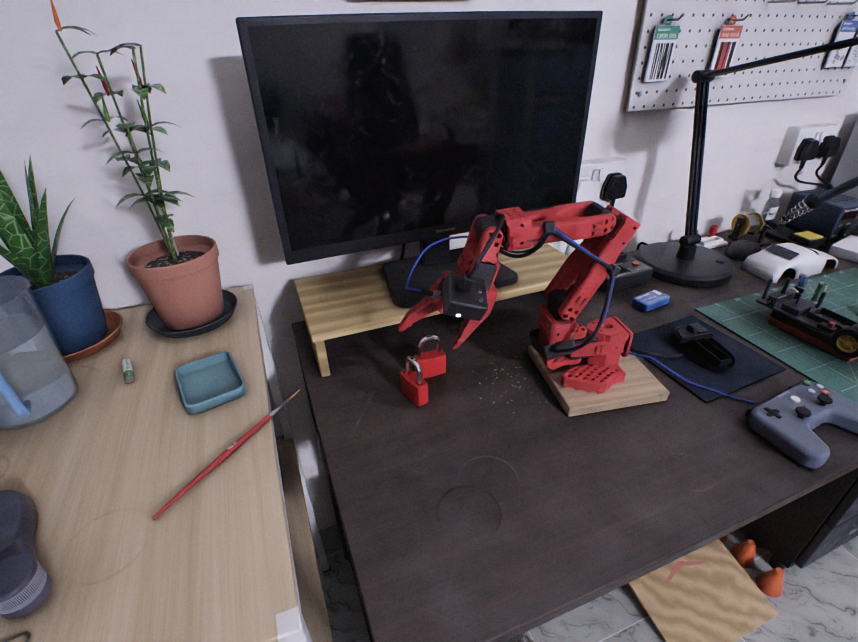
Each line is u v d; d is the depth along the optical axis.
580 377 0.618
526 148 0.698
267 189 0.719
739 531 1.233
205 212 0.703
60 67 0.555
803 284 0.812
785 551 1.087
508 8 0.711
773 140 1.070
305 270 0.811
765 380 0.651
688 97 0.893
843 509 0.941
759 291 0.868
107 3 0.541
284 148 0.570
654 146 0.951
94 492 0.401
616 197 0.909
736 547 1.167
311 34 0.519
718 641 1.007
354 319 0.664
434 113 0.619
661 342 0.733
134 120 0.611
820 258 0.919
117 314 0.640
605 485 0.511
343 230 0.654
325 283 0.763
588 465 0.535
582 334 0.610
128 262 0.569
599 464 0.536
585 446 0.560
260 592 0.325
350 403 0.638
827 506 0.970
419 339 0.765
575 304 0.557
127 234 0.678
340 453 0.562
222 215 0.714
